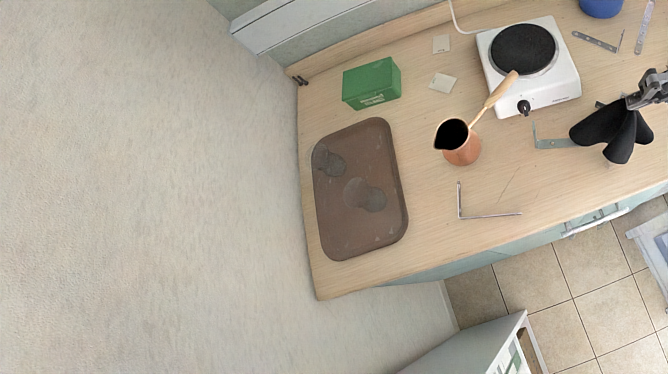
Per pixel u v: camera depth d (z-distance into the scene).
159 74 0.321
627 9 0.796
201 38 0.420
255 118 0.552
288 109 0.686
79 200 0.182
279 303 0.463
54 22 0.168
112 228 0.213
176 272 0.285
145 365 0.197
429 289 1.224
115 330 0.181
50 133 0.161
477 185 0.643
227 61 0.489
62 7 0.175
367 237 0.603
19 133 0.133
